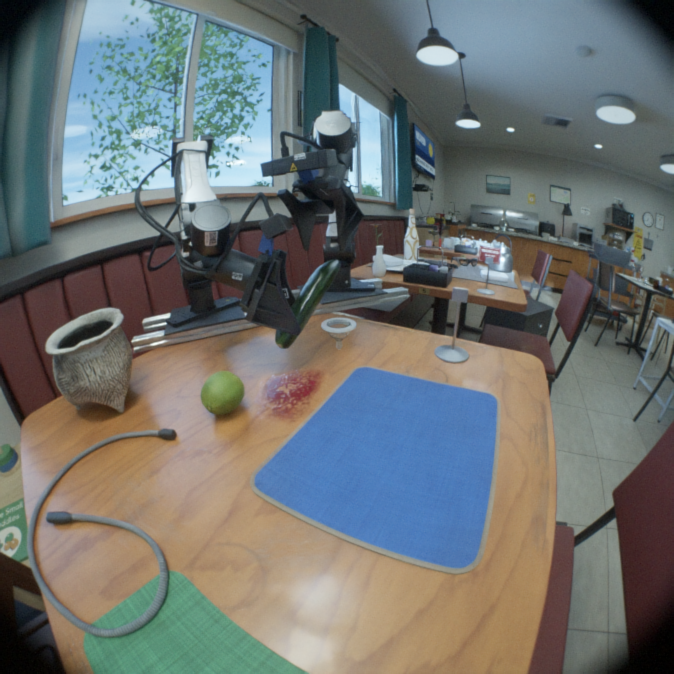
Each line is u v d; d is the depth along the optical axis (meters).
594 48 0.561
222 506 0.221
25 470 0.172
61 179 0.496
